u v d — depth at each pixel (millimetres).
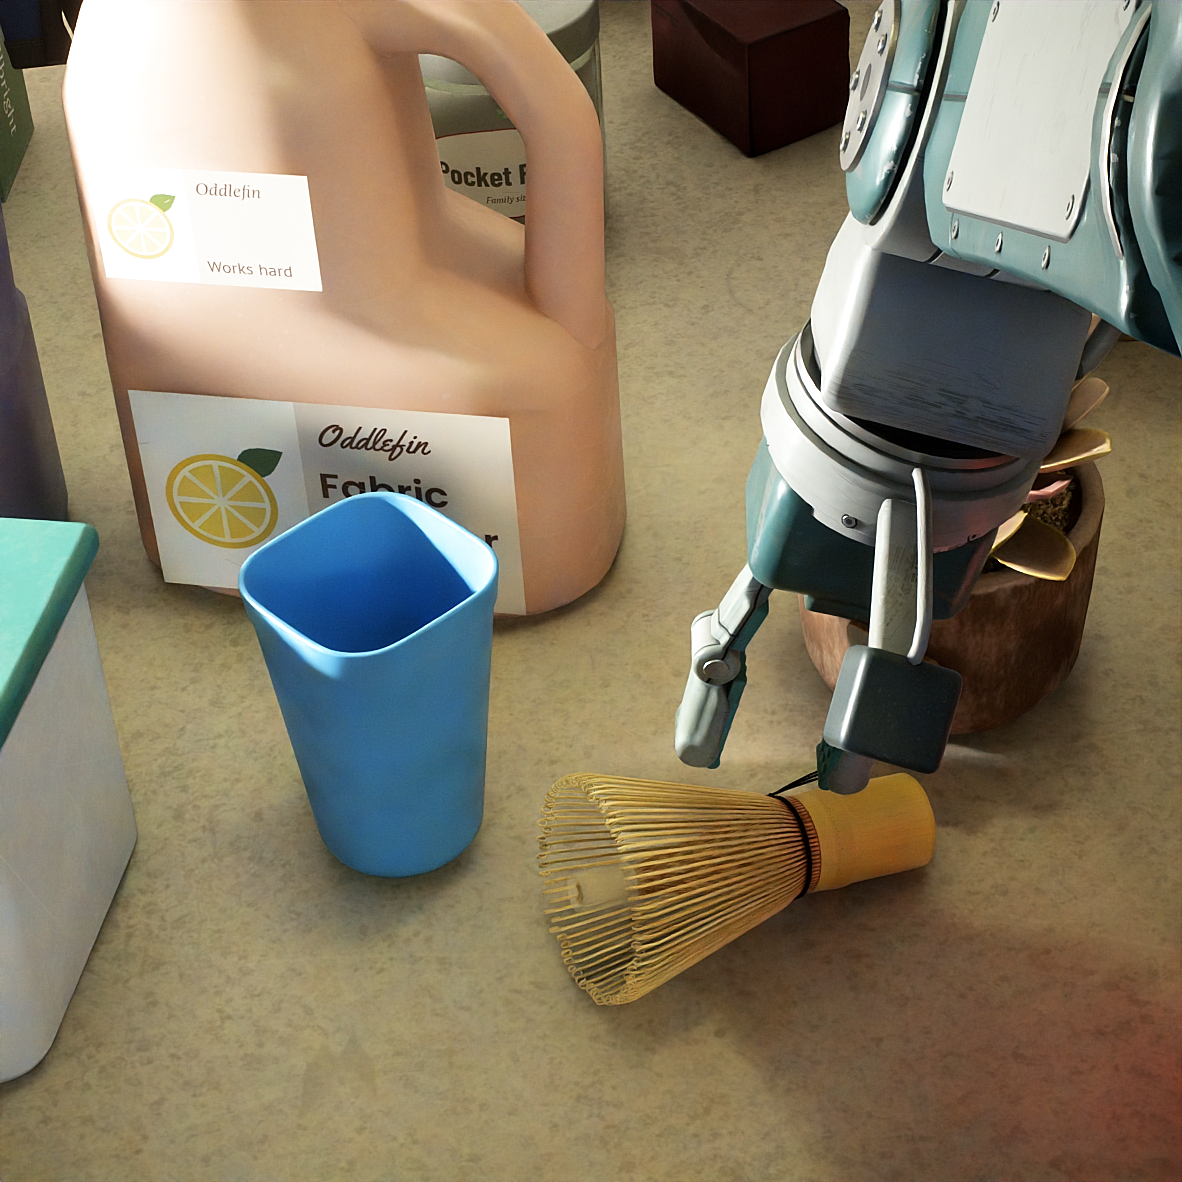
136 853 863
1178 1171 739
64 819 796
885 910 820
